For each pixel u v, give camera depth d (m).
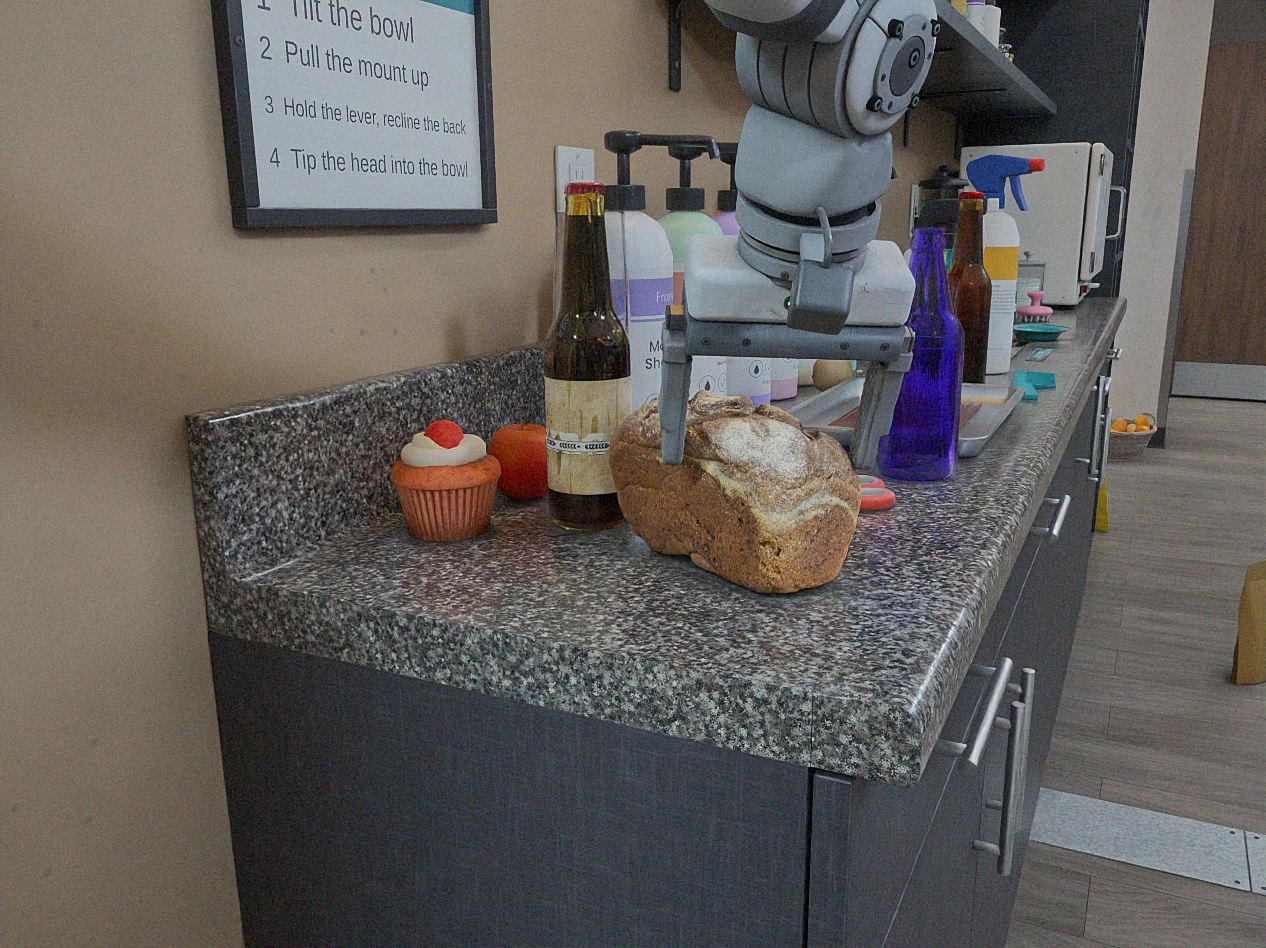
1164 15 4.689
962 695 0.797
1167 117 4.771
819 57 0.430
